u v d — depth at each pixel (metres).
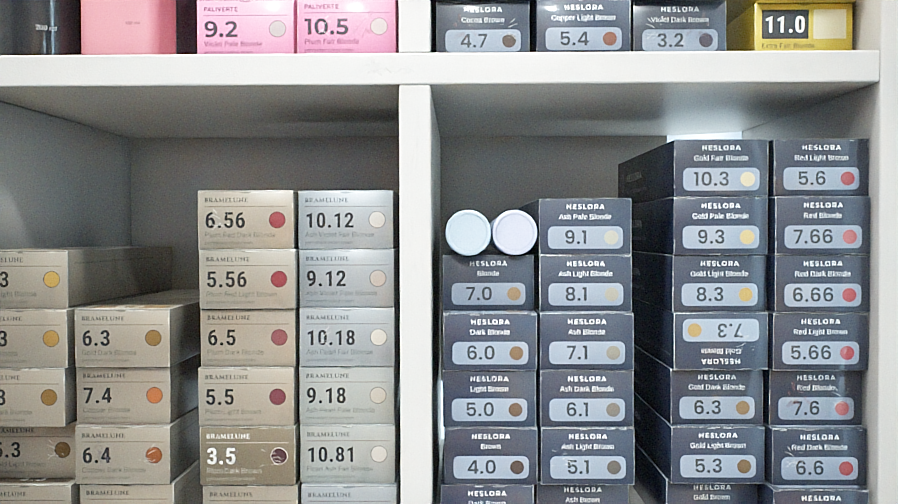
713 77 0.439
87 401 0.459
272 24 0.454
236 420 0.454
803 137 0.535
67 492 0.455
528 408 0.455
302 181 0.680
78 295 0.468
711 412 0.459
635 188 0.550
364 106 0.516
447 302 0.466
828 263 0.448
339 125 0.606
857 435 0.450
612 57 0.439
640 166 0.534
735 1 0.498
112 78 0.443
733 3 0.501
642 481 0.527
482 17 0.455
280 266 0.451
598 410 0.454
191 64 0.442
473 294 0.465
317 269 0.457
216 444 0.453
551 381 0.454
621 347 0.453
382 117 0.565
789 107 0.526
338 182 0.680
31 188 0.523
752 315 0.452
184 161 0.681
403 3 0.441
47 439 0.468
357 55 0.441
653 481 0.496
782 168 0.449
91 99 0.487
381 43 0.449
